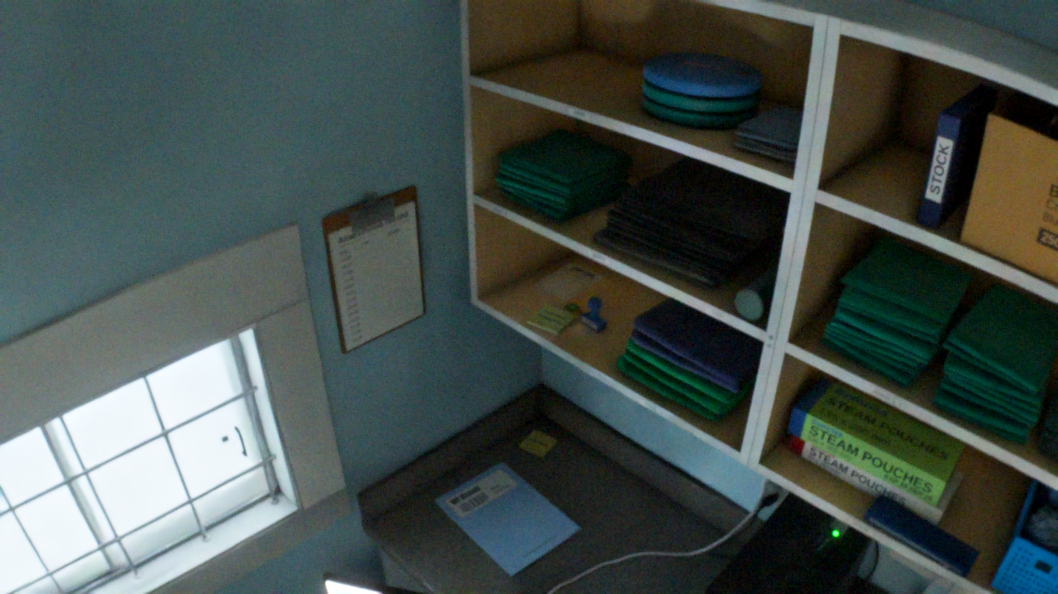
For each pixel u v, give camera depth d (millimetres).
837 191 971
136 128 1101
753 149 1072
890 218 907
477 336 1895
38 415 1106
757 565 1247
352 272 1524
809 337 1111
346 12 1301
